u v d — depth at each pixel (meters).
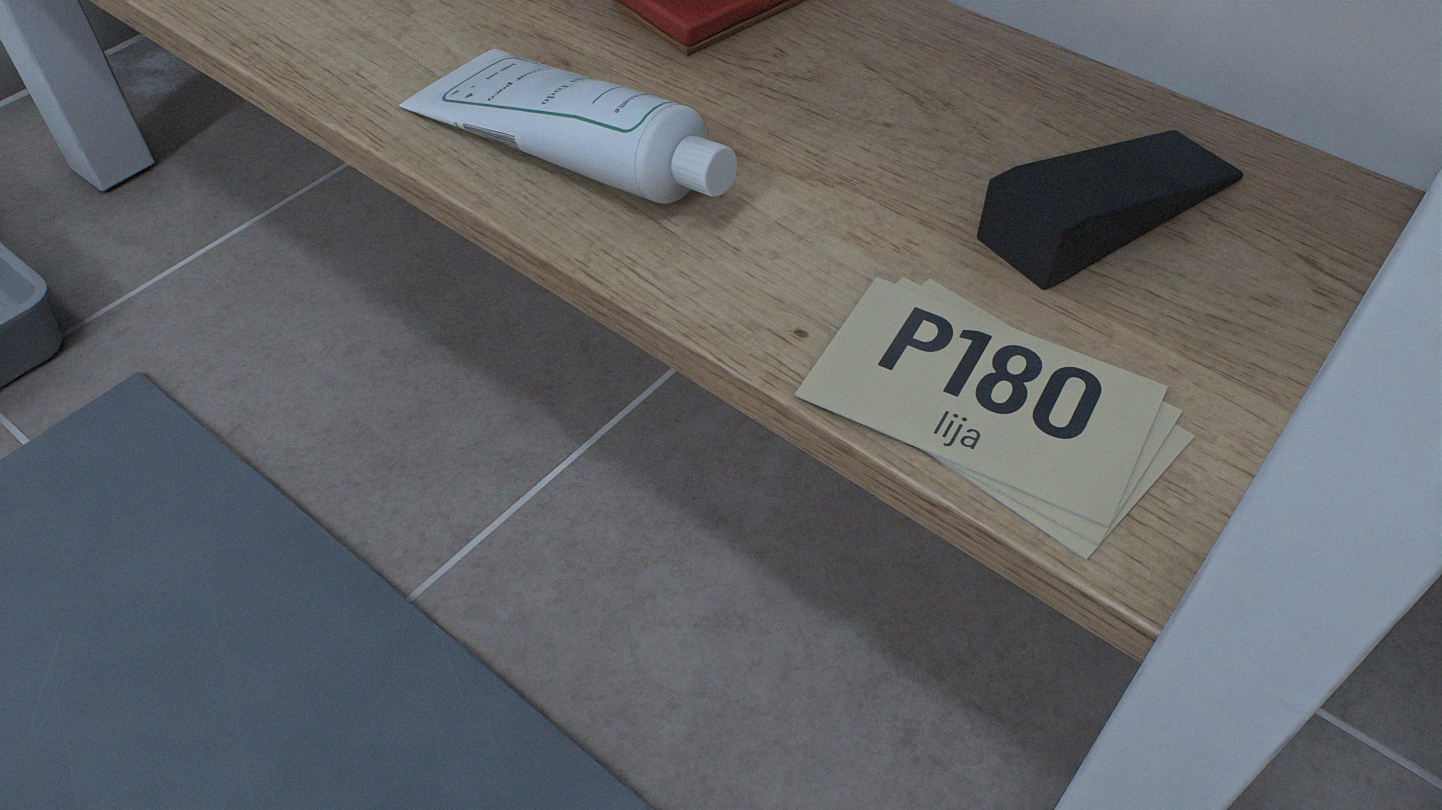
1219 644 0.326
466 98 0.507
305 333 0.735
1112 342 0.427
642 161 0.445
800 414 0.405
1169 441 0.395
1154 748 0.378
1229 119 0.517
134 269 0.774
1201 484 0.384
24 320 0.687
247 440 0.678
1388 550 0.267
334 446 0.675
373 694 0.567
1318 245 0.462
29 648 0.584
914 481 0.386
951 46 0.555
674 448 0.674
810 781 0.544
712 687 0.575
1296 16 0.521
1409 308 0.228
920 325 0.429
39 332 0.700
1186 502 0.380
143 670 0.576
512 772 0.541
